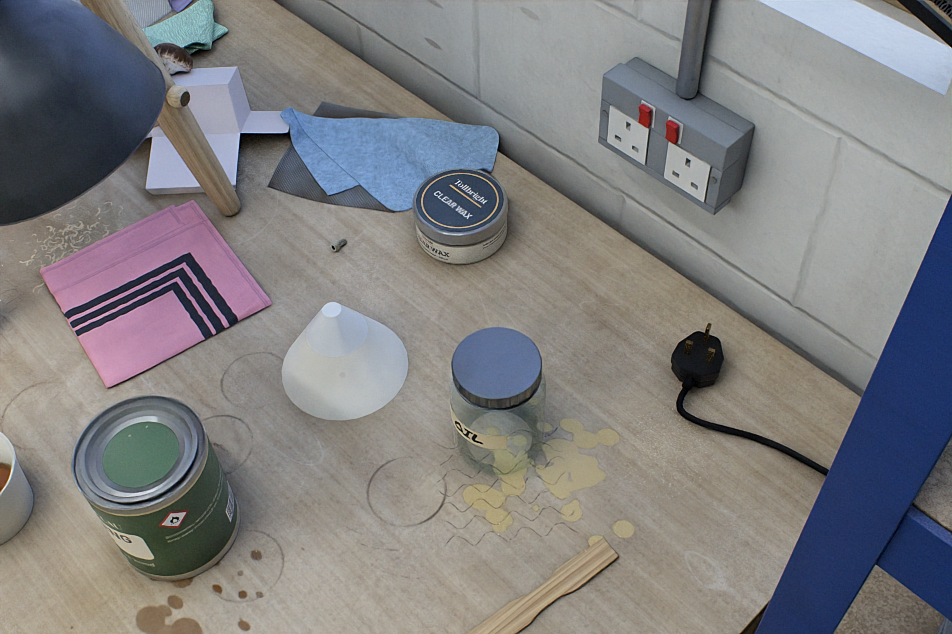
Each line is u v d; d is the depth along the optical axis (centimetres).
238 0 145.6
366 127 125.4
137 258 115.2
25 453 100.5
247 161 125.1
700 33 90.4
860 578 48.4
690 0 88.4
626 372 104.4
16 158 69.6
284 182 122.5
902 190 86.0
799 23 83.9
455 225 110.8
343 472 98.3
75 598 91.1
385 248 115.7
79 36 71.2
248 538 94.3
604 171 115.1
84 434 86.3
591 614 89.0
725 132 93.0
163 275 113.5
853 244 93.7
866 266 94.1
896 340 37.6
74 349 108.2
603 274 112.5
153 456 85.2
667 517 94.4
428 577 91.5
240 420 102.2
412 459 99.0
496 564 92.1
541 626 88.4
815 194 93.6
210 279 113.0
